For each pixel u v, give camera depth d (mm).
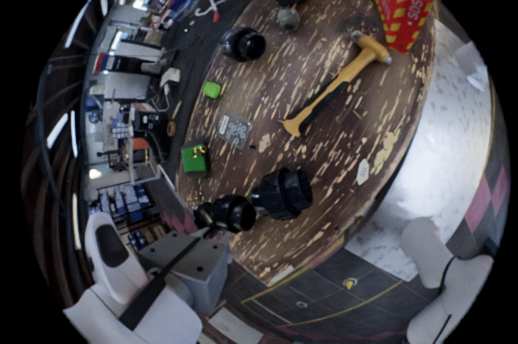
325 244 312
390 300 727
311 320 1339
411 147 263
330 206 294
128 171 1731
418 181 261
